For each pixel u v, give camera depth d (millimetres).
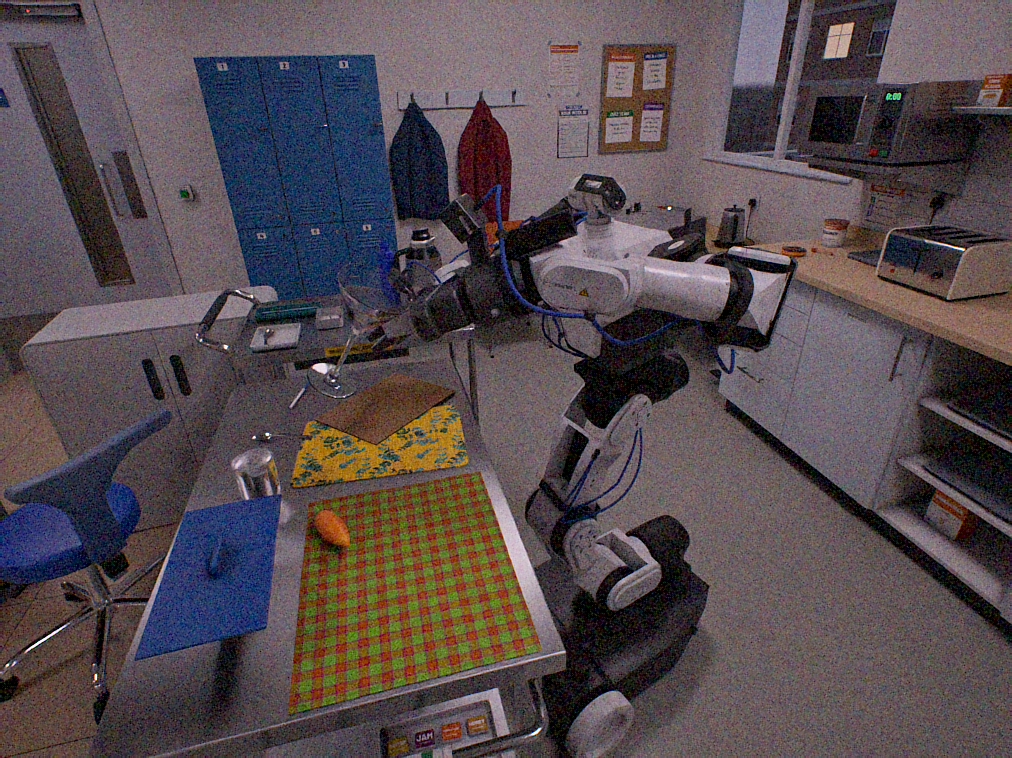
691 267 687
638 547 1670
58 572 1488
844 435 2190
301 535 972
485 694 1329
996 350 1574
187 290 3635
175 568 812
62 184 3297
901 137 2017
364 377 1515
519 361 3641
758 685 1627
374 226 3308
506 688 1641
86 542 1461
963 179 2166
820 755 1452
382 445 1213
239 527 886
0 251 3370
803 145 2433
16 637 1849
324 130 3020
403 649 764
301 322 1849
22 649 1650
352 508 1031
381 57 3331
